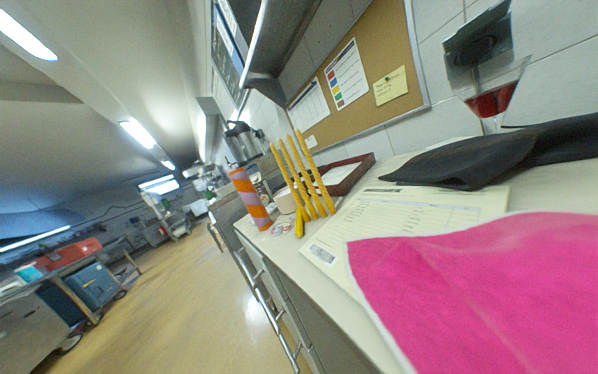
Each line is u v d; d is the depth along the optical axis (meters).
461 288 0.119
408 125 0.530
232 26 0.654
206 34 1.288
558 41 0.348
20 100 1.891
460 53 0.369
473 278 0.115
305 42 0.674
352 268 0.192
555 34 0.347
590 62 0.342
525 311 0.098
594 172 0.214
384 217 0.257
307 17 0.622
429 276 0.151
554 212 0.128
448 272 0.127
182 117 3.510
